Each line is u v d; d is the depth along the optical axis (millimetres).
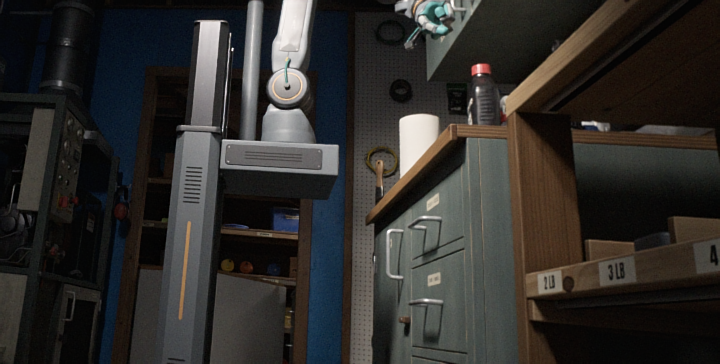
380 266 1823
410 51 3546
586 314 861
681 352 904
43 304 2620
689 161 983
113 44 3919
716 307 742
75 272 2874
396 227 1625
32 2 4074
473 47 1816
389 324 1638
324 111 3528
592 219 985
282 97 1576
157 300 3502
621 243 739
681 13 633
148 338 3466
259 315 3539
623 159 1003
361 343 3124
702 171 974
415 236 1405
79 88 3432
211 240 1459
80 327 2944
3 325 2298
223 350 3240
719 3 626
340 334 3151
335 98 3539
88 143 3157
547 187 941
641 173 991
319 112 3532
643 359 911
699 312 829
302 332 3173
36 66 3975
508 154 1000
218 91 1573
